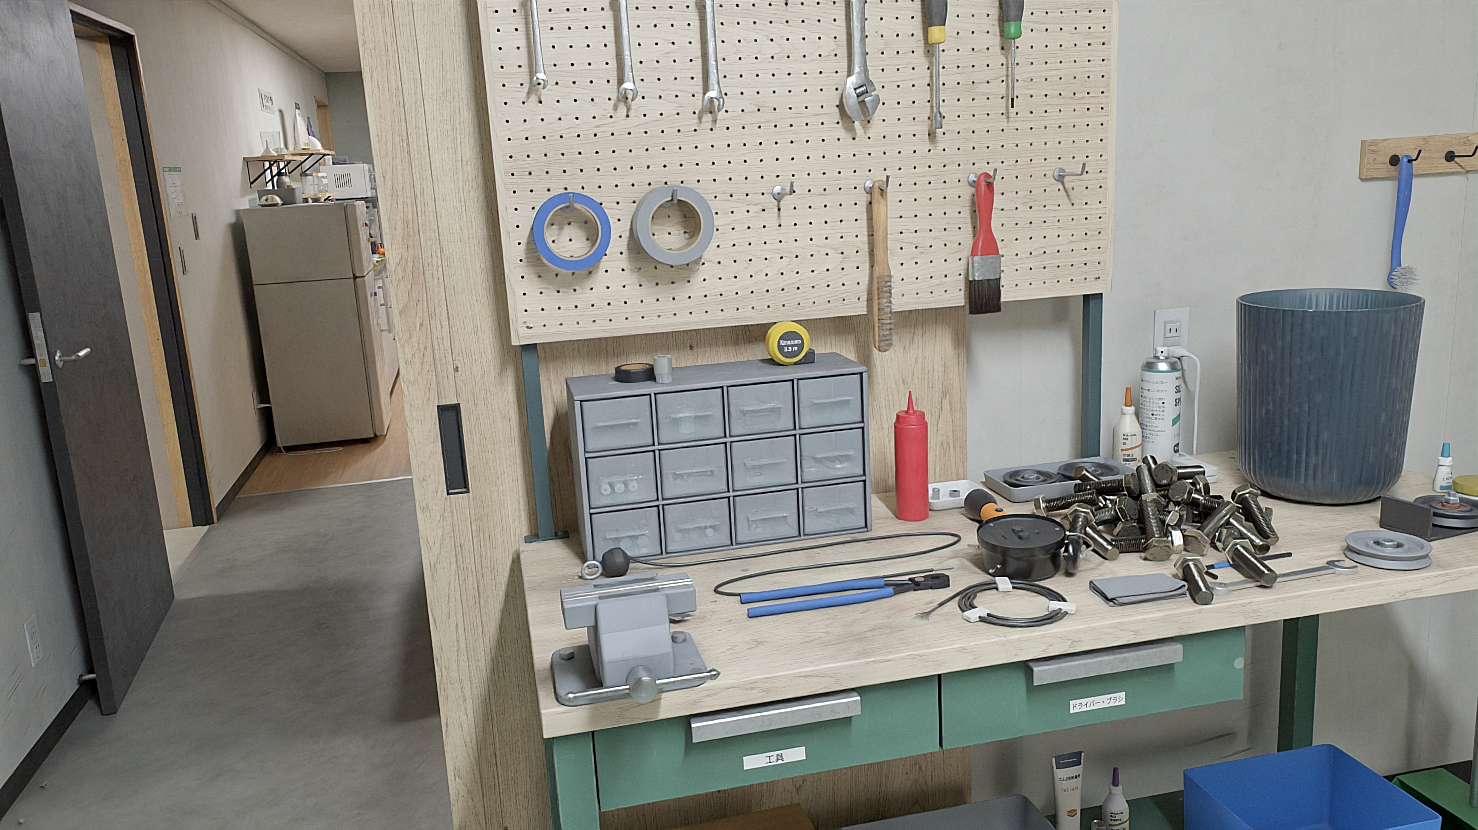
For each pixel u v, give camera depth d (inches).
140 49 175.92
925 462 68.46
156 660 136.39
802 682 50.26
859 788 80.75
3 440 112.52
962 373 76.13
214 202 214.20
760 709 50.21
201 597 156.25
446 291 67.27
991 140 69.99
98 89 172.90
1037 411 80.20
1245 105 79.15
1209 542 60.38
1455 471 89.72
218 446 197.35
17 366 117.63
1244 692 89.34
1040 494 71.49
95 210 138.73
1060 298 78.85
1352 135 81.57
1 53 111.30
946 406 76.35
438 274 66.97
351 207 230.05
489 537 70.86
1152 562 60.42
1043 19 69.21
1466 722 95.16
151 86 179.72
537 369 67.20
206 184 209.36
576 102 63.82
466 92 65.31
